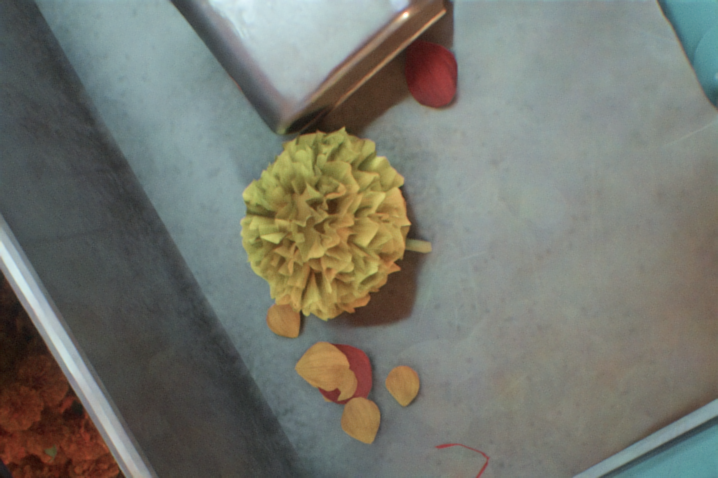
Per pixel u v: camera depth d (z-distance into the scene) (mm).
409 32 284
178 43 316
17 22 315
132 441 267
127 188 329
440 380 322
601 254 300
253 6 277
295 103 281
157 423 280
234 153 320
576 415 314
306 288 295
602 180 294
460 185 305
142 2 315
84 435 1061
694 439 68
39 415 1031
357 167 285
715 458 65
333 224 284
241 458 313
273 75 280
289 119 284
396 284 318
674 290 297
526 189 301
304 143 288
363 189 282
